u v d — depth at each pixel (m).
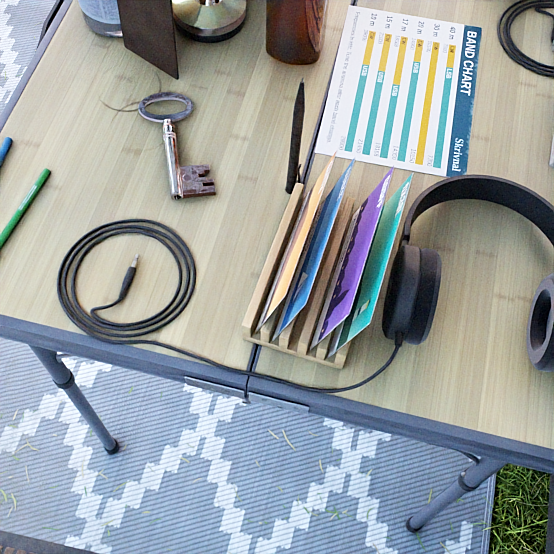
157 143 0.695
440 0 0.799
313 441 1.258
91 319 0.603
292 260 0.556
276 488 1.220
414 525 1.156
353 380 0.588
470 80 0.744
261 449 1.250
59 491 1.209
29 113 0.708
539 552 1.188
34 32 1.701
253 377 0.586
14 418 1.265
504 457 0.585
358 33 0.771
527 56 0.759
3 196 0.662
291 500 1.212
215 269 0.632
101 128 0.702
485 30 0.779
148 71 0.738
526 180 0.687
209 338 0.601
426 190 0.637
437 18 0.786
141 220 0.651
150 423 1.267
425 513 1.072
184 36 0.763
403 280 0.549
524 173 0.691
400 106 0.725
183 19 0.744
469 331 0.611
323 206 0.632
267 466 1.237
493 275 0.637
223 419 1.273
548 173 0.691
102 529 1.182
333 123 0.712
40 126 0.701
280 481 1.226
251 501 1.208
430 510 1.044
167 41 0.695
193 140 0.698
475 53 0.762
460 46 0.766
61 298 0.612
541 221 0.650
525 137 0.711
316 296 0.589
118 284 0.623
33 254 0.634
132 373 1.309
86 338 0.598
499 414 0.577
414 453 1.253
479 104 0.730
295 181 0.656
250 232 0.651
